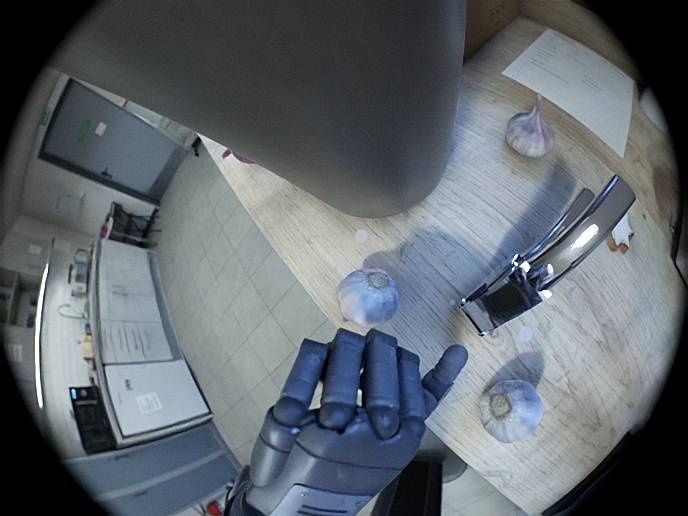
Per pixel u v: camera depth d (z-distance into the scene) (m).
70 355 0.828
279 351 1.232
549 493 0.065
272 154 0.087
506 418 0.102
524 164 0.169
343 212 0.231
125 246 1.831
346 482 0.051
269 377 1.222
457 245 0.187
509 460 0.110
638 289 0.084
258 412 1.200
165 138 2.123
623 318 0.090
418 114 0.077
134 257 1.871
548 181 0.155
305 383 0.073
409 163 0.116
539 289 0.099
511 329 0.150
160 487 0.546
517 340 0.145
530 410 0.092
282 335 1.247
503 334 0.153
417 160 0.118
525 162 0.169
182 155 2.474
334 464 0.052
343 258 0.230
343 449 0.053
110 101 1.178
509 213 0.171
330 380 0.074
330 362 0.085
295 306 1.252
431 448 0.595
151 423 0.859
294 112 0.059
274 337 1.267
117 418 0.672
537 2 0.123
